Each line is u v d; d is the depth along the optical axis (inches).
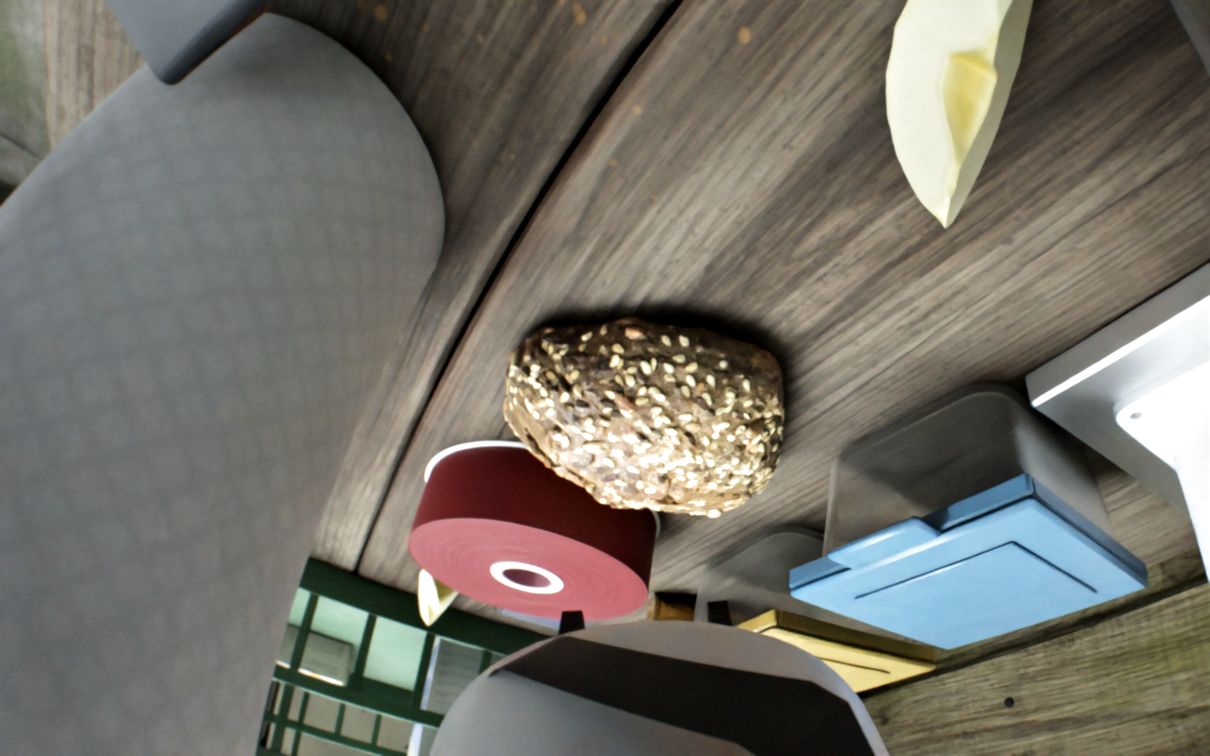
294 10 4.76
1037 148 7.01
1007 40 5.10
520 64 5.83
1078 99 6.50
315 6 4.80
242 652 3.76
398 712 15.53
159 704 2.73
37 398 2.27
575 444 8.72
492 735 2.91
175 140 3.55
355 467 11.76
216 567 3.53
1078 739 17.27
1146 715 16.15
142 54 3.02
